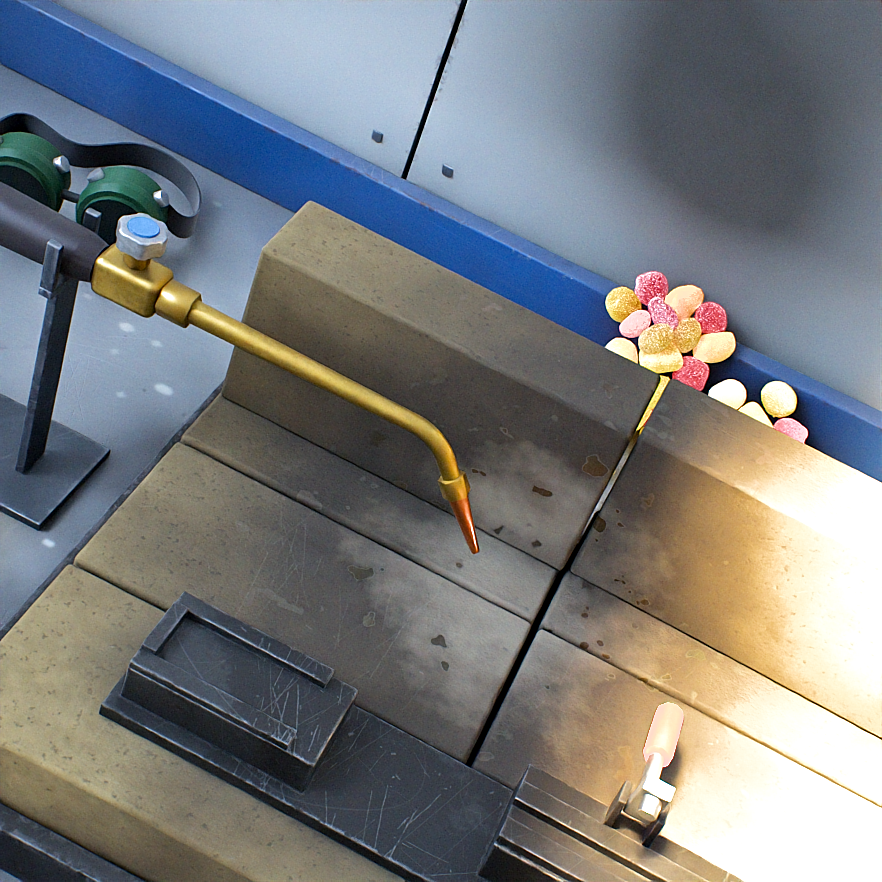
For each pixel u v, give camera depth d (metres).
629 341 1.177
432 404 0.920
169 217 1.153
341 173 1.221
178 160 1.262
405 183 1.222
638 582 0.939
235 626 0.807
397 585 0.908
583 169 1.191
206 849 0.754
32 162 1.109
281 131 1.222
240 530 0.903
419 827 0.786
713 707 0.913
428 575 0.921
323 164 1.222
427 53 1.186
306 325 0.922
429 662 0.874
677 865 0.777
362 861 0.773
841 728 0.931
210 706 0.770
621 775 0.858
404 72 1.201
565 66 1.152
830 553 0.877
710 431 0.903
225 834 0.762
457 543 0.947
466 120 1.204
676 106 1.139
